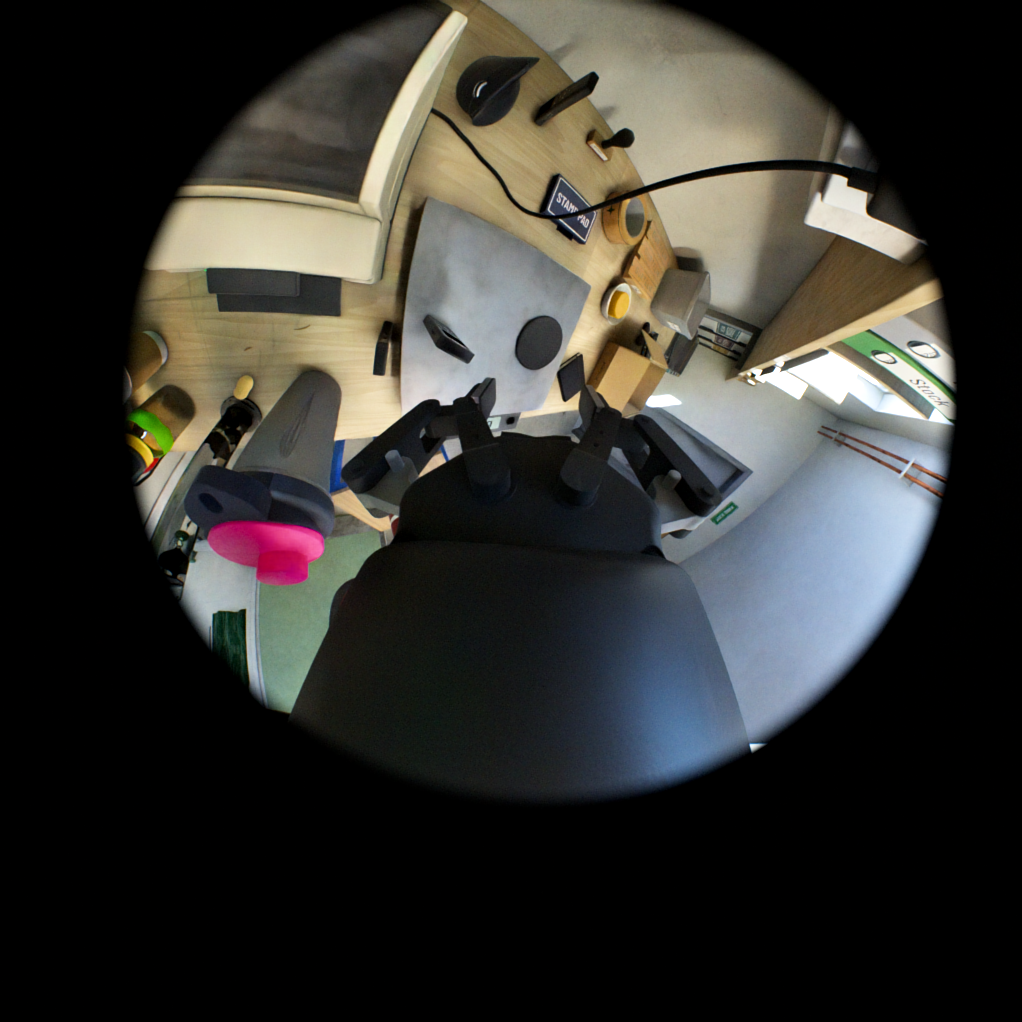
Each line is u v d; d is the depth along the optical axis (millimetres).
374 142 55
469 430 67
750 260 330
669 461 64
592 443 65
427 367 231
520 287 248
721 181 185
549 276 264
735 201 206
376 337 204
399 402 271
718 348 1365
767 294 400
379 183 57
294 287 71
